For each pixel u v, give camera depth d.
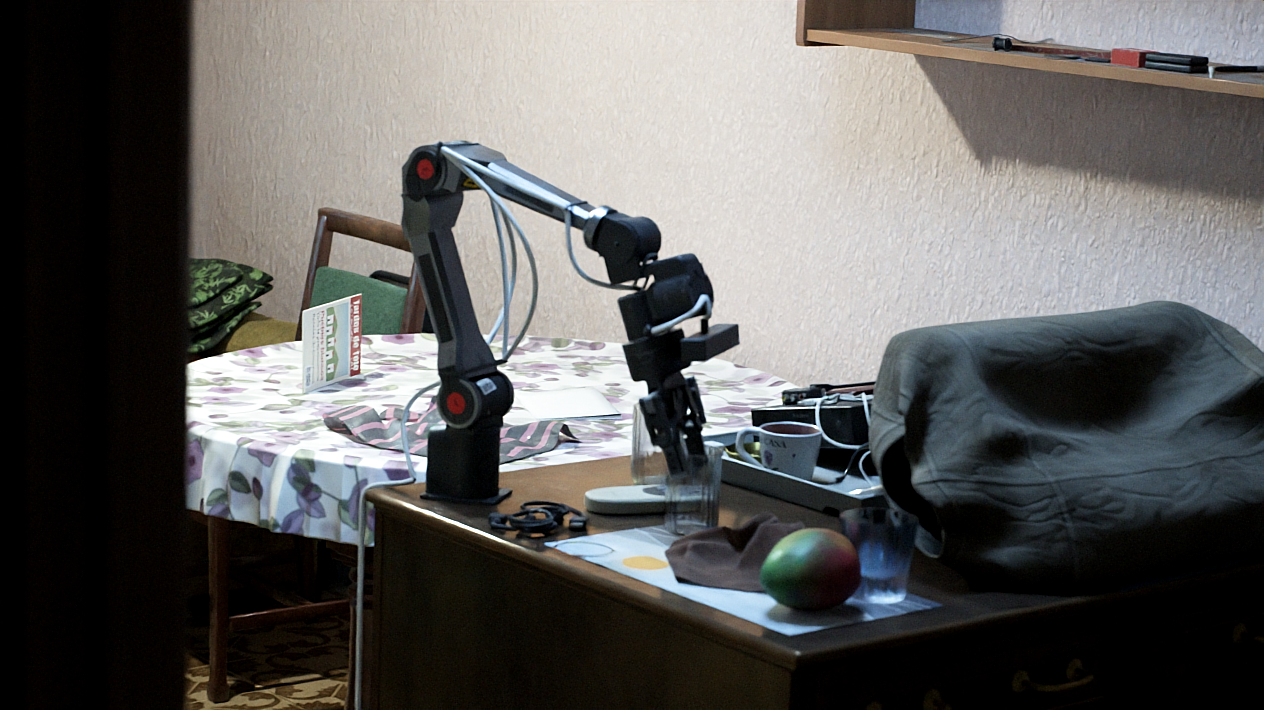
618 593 3.114
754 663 2.952
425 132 6.101
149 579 1.682
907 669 3.010
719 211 5.344
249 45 6.650
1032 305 4.723
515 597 3.285
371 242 6.308
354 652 4.714
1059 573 3.146
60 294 1.614
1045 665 3.149
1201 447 3.346
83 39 1.595
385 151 6.231
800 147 5.147
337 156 6.388
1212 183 4.396
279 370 5.097
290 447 4.435
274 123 6.592
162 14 1.623
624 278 3.307
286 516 4.411
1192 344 3.489
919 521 3.411
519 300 5.881
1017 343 3.311
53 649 1.650
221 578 5.564
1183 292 4.461
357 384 5.001
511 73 5.833
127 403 1.653
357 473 4.369
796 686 2.913
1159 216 4.487
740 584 3.117
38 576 1.636
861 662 2.966
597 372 5.195
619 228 3.298
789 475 3.552
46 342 1.613
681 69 5.396
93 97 1.605
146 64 1.622
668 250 5.476
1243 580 3.327
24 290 1.599
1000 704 3.115
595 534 3.333
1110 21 4.532
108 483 1.641
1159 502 3.211
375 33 6.221
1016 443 3.193
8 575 1.634
